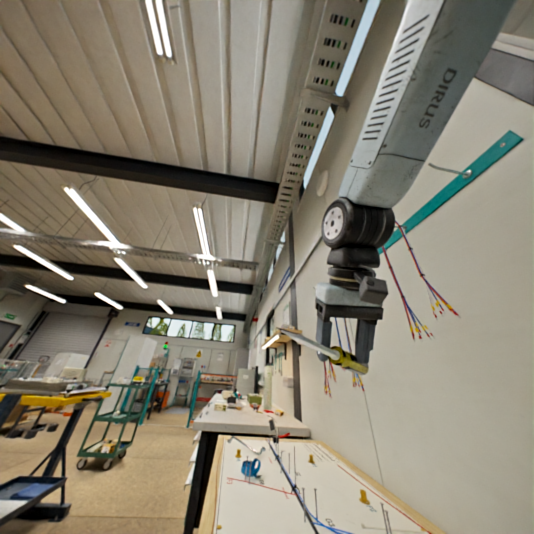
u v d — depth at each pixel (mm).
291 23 1433
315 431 999
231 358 7457
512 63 372
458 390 398
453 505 382
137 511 1592
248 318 5839
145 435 3374
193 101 1914
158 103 1925
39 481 1516
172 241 4039
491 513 328
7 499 1315
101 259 4966
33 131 2251
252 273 5042
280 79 1706
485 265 380
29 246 4621
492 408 343
